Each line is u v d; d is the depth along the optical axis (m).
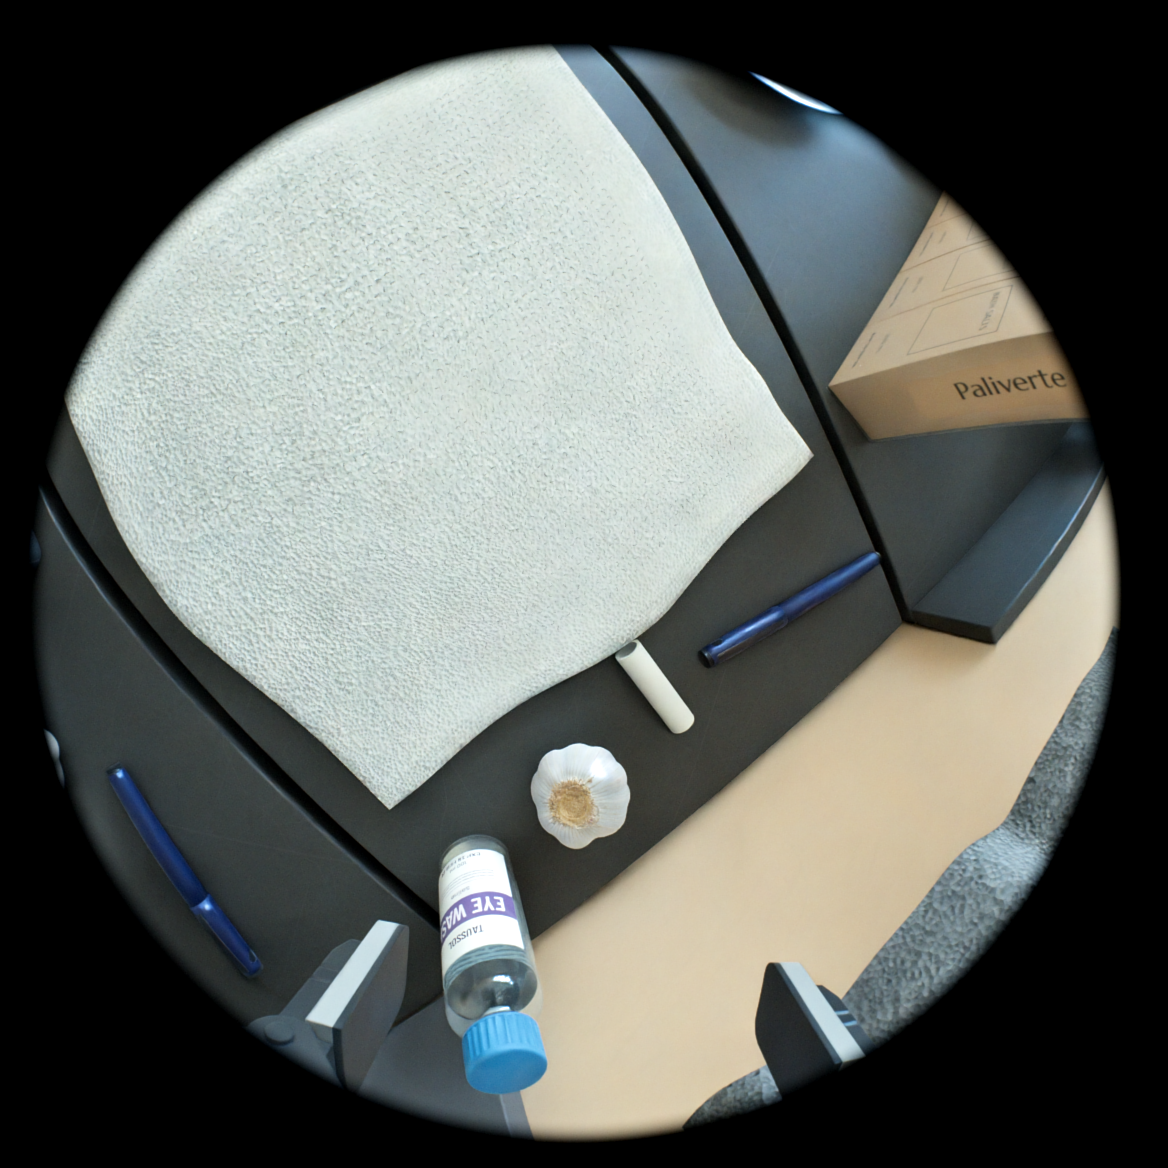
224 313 0.181
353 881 0.239
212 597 0.196
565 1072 0.205
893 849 0.213
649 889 0.277
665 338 0.235
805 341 0.262
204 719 0.207
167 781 0.206
